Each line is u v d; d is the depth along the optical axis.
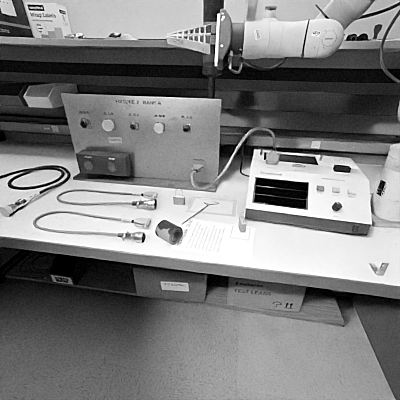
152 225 0.696
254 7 0.502
